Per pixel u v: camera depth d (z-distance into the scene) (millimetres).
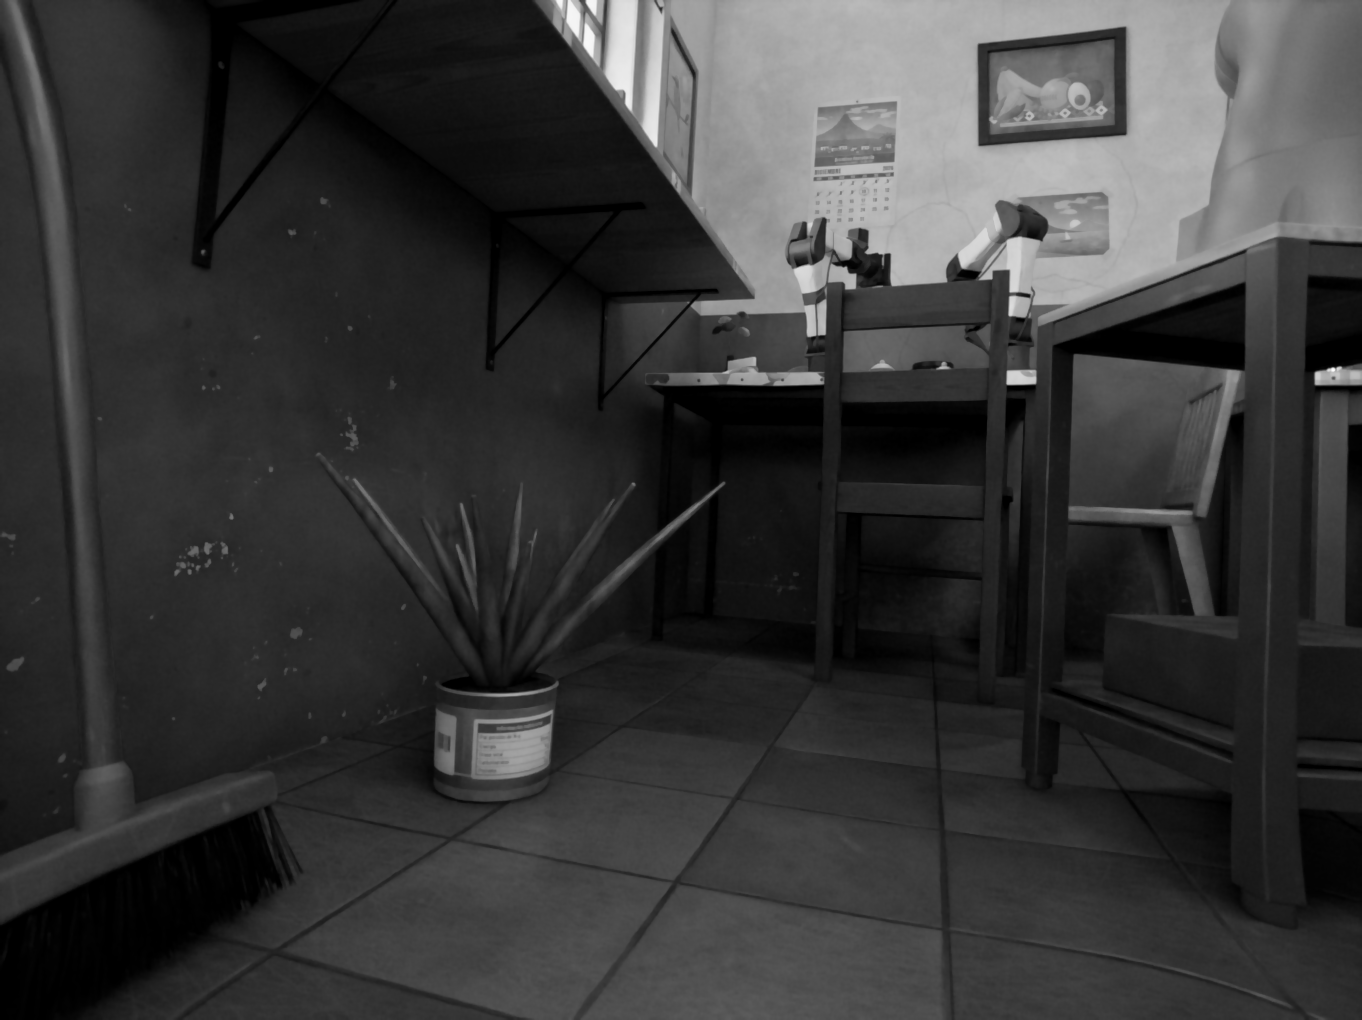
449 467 1434
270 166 1021
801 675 1841
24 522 752
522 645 987
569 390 1896
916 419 2629
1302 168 930
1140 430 2509
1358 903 822
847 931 694
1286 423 761
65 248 610
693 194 2806
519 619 995
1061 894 778
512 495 1653
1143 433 2506
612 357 2146
